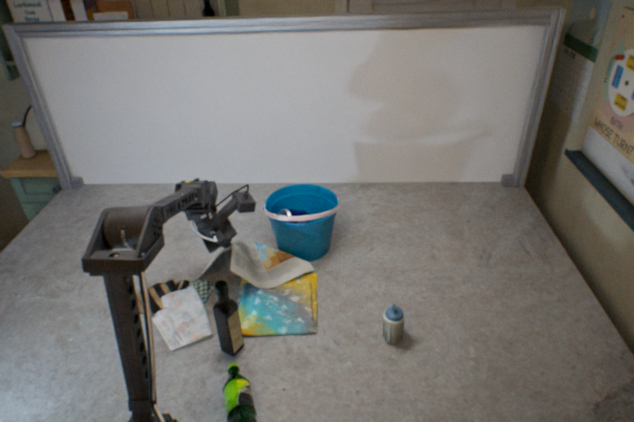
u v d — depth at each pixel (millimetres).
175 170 1931
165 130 1836
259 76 1701
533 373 1123
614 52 1513
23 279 1480
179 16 2249
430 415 1041
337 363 1168
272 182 1937
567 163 1861
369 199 1806
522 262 1464
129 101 1779
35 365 1195
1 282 1472
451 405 1060
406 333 1241
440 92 1699
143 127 1834
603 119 1577
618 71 1478
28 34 1623
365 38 1611
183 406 1082
